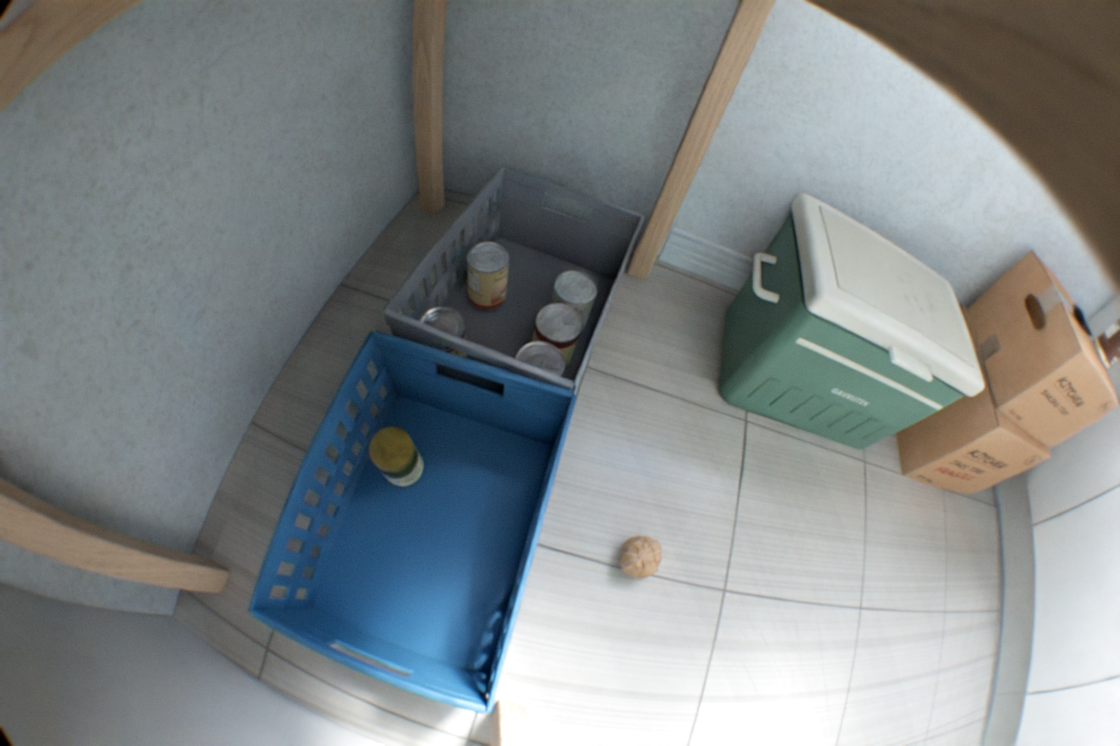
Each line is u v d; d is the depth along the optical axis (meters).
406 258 0.815
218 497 0.497
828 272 0.532
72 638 0.113
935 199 0.609
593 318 0.825
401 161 0.789
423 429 0.643
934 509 0.786
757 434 0.782
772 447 0.775
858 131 0.574
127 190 0.216
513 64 0.646
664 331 0.858
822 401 0.703
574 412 0.725
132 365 0.293
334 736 0.345
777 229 0.816
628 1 0.505
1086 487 0.498
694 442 0.745
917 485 0.810
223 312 0.447
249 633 0.411
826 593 0.640
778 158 0.681
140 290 0.283
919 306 0.564
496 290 0.742
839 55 0.474
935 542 0.739
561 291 0.704
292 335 0.643
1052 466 0.638
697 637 0.569
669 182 0.696
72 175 0.133
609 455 0.699
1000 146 0.447
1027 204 0.497
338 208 0.646
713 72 0.505
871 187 0.654
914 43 0.069
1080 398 0.435
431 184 0.818
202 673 0.285
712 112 0.562
